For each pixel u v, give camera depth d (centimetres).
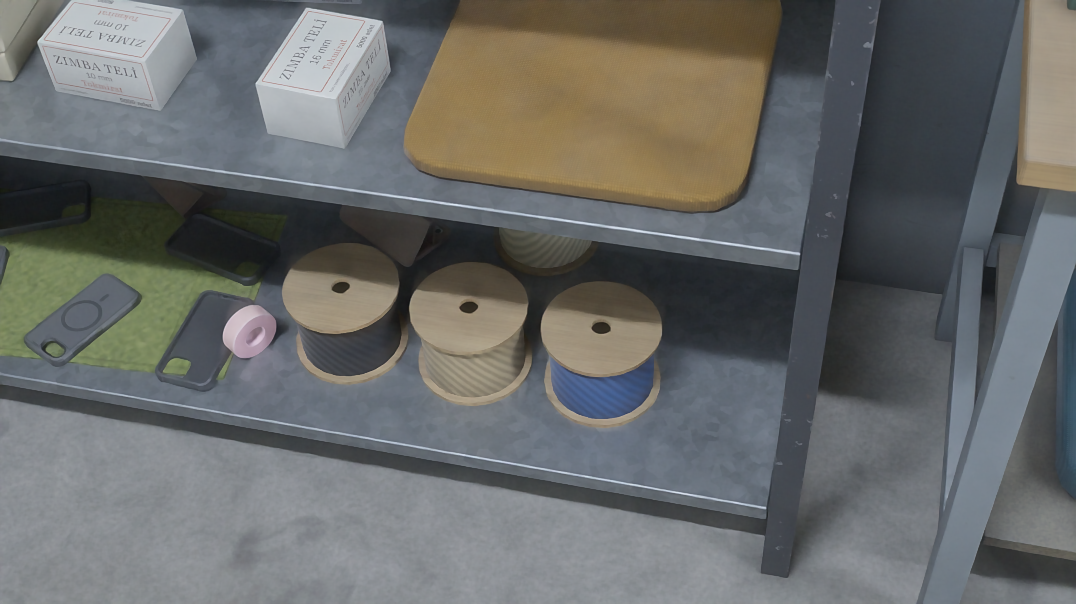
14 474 202.2
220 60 164.8
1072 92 118.2
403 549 191.6
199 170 153.5
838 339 211.3
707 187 144.6
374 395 189.5
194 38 167.5
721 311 196.2
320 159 153.4
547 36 160.8
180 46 160.8
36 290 203.6
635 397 183.6
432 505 195.9
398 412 187.6
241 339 190.6
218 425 206.2
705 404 186.2
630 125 150.9
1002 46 180.9
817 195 135.3
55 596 189.4
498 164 148.1
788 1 167.1
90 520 196.8
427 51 164.2
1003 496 167.4
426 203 149.0
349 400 189.2
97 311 199.0
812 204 136.3
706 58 157.2
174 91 161.5
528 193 148.8
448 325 182.3
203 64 164.4
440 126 152.2
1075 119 116.1
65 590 189.9
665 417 185.2
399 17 168.4
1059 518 165.2
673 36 159.8
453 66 158.2
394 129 156.0
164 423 206.8
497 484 197.6
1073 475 163.9
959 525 156.8
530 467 181.2
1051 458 170.5
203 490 199.1
